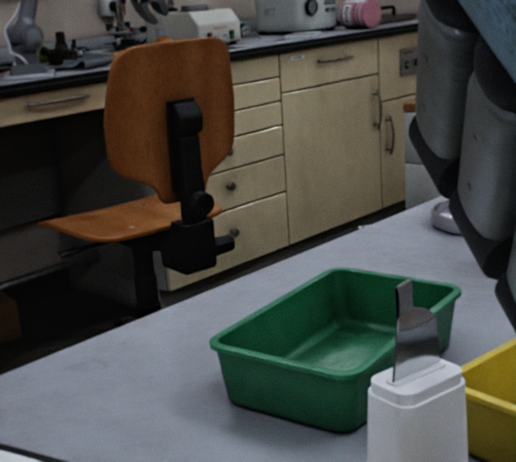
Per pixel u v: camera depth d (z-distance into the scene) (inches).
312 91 130.37
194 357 29.05
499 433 21.05
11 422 25.49
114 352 29.85
